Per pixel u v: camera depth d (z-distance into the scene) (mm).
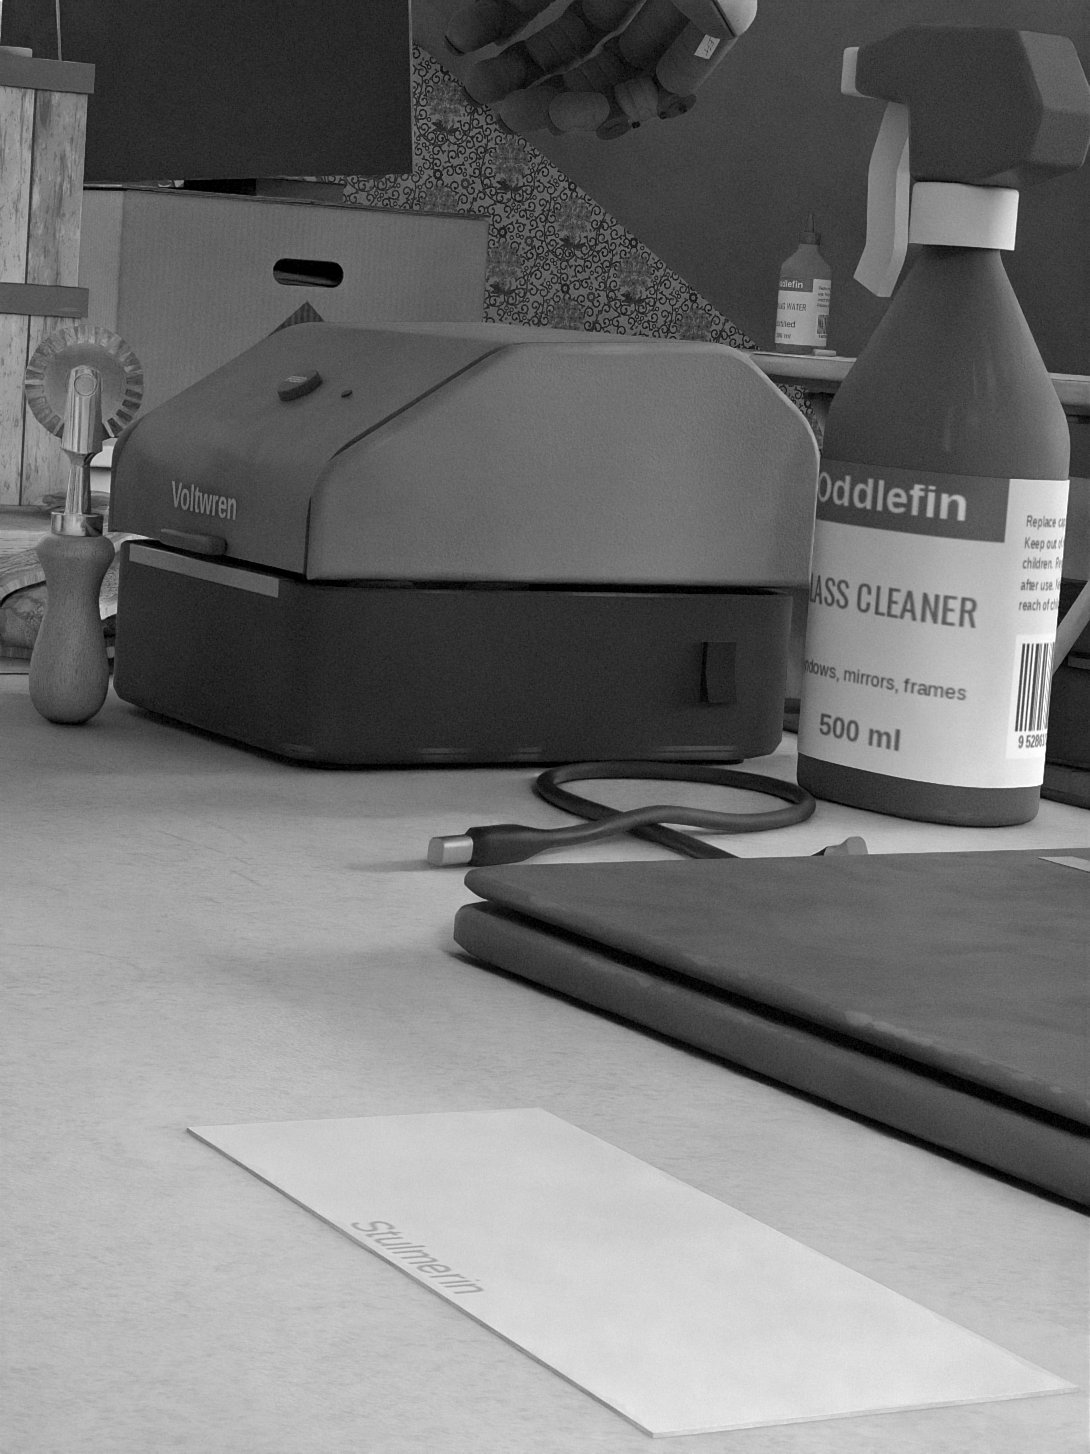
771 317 6216
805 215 5658
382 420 1130
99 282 3806
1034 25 4556
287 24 4023
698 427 1184
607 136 1080
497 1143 658
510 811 1081
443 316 3968
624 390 1167
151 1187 612
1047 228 5145
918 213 1123
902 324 1130
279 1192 615
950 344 1111
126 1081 690
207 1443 481
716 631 1200
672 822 1043
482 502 1144
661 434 1177
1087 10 4432
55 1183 610
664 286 6283
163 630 1216
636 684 1186
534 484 1154
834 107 5182
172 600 1209
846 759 1139
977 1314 570
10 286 2945
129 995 771
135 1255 570
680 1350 536
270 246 3845
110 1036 729
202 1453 477
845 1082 697
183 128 3978
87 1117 659
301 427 1160
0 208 2931
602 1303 558
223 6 3981
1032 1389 529
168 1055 715
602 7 1091
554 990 809
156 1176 620
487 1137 662
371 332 1229
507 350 1144
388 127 4106
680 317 6310
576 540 1165
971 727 1107
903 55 1131
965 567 1102
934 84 1120
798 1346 543
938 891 855
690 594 1195
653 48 1080
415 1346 531
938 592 1107
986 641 1104
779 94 5256
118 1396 498
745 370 1191
